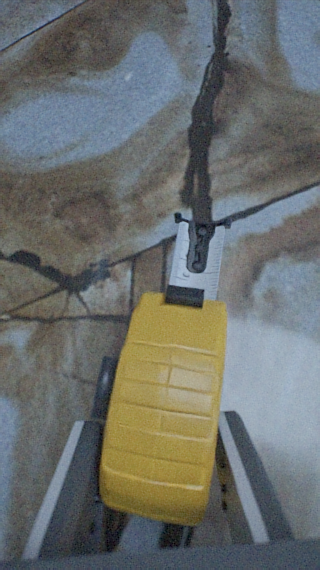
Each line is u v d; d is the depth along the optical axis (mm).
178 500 99
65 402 172
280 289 183
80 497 91
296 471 154
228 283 186
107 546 150
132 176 214
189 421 100
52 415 170
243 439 108
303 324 176
